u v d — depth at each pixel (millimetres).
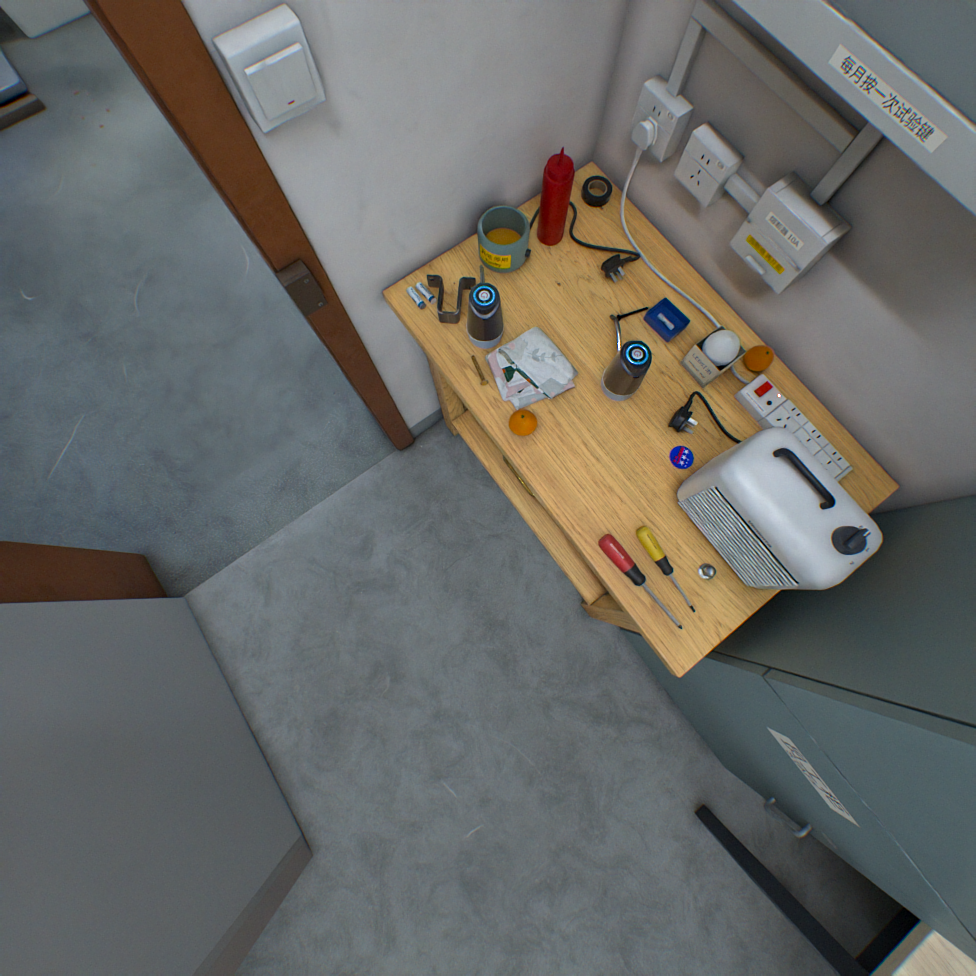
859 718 559
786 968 1422
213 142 556
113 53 2200
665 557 840
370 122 669
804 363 917
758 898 1463
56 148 2071
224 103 531
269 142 607
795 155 707
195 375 1834
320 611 1638
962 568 636
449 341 953
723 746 1302
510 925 1435
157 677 1307
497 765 1536
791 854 1492
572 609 1654
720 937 1437
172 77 485
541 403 926
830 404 924
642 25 784
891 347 759
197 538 1689
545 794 1519
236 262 1953
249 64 500
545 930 1434
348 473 1754
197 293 1917
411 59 633
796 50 520
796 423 893
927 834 592
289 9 499
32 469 1737
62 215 1992
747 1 531
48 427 1775
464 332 958
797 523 653
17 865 786
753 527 693
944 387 728
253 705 1565
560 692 1591
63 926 794
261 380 1834
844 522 655
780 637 802
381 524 1712
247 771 1414
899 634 605
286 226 706
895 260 680
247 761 1440
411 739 1550
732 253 904
